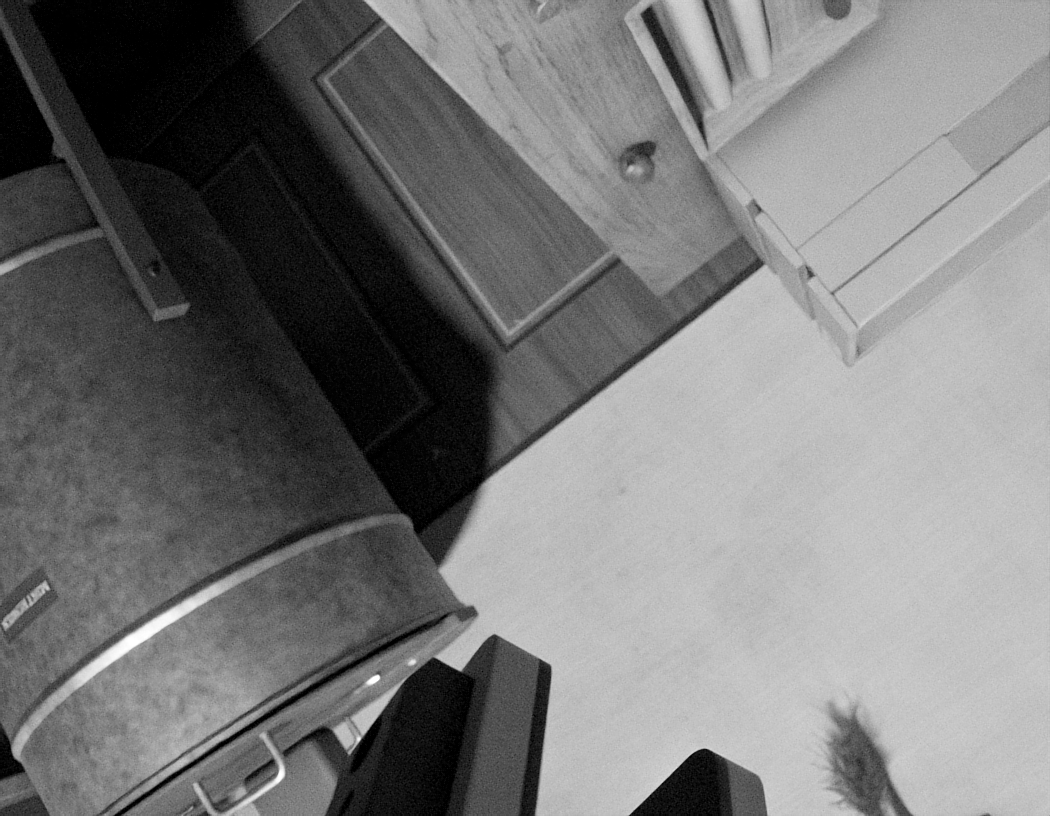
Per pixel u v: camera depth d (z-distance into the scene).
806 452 1.086
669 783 0.108
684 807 0.102
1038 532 1.010
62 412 0.712
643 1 0.446
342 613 0.722
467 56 0.454
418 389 1.218
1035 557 1.009
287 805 0.816
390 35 1.263
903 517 1.052
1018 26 0.645
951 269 0.922
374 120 1.260
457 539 1.192
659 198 0.792
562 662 1.146
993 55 0.650
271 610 0.695
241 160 1.314
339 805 0.086
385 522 0.825
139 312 0.772
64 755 0.669
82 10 1.183
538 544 1.163
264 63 1.315
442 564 1.195
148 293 0.762
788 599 1.080
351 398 1.243
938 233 0.659
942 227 0.658
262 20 1.316
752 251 1.116
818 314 0.802
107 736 0.655
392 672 0.796
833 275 0.680
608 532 1.141
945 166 0.659
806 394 1.090
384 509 0.842
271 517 0.735
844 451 1.074
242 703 0.660
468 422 1.197
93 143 0.817
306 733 0.814
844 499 1.071
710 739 1.093
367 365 1.239
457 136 1.226
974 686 1.018
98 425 0.714
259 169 1.304
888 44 0.673
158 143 1.357
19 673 0.685
